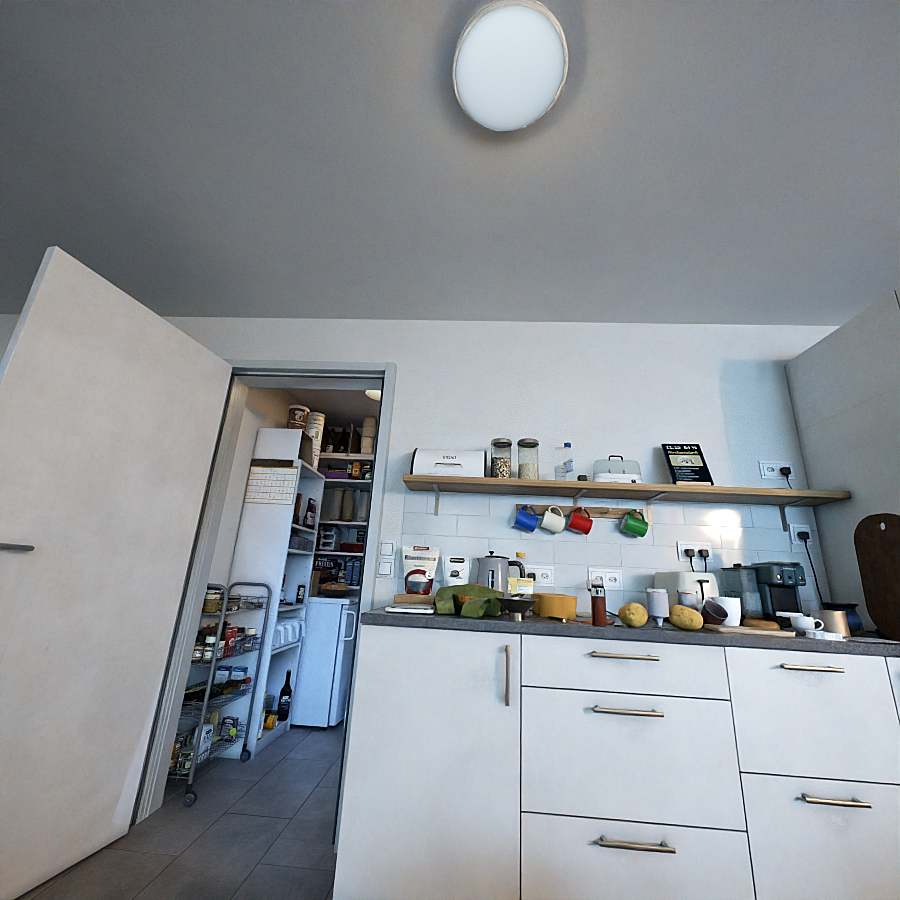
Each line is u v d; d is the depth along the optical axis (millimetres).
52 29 1152
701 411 2125
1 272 2156
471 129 1350
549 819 1157
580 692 1243
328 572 3484
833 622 1360
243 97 1294
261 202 1661
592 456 2086
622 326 2290
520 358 2265
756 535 1929
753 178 1460
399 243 1829
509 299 2153
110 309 1629
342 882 1140
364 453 3721
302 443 3140
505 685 1259
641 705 1225
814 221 1614
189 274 2096
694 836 1130
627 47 1124
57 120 1391
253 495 2817
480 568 1827
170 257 1986
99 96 1312
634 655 1236
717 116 1276
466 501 2044
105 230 1845
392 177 1527
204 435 2061
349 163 1484
